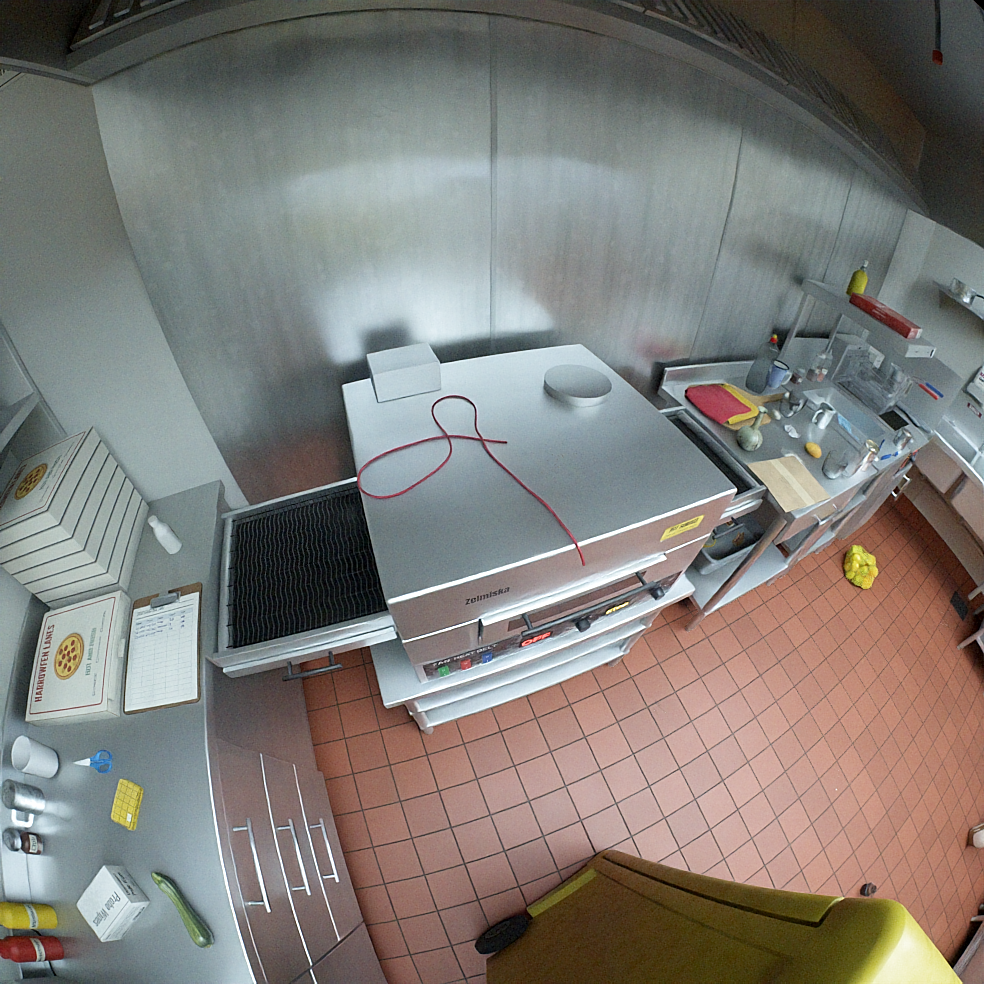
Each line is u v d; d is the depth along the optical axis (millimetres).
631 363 1342
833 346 1521
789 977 144
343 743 1393
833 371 1575
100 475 804
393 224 787
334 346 973
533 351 1087
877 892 628
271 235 707
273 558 954
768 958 204
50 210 407
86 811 453
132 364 772
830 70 465
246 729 837
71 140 325
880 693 1286
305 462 1210
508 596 681
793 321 1335
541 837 1145
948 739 972
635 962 378
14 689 539
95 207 469
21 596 683
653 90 615
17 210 352
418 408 898
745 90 589
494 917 942
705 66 519
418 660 768
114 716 607
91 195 444
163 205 548
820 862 847
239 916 399
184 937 334
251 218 660
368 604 869
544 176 782
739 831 1045
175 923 349
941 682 1203
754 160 796
